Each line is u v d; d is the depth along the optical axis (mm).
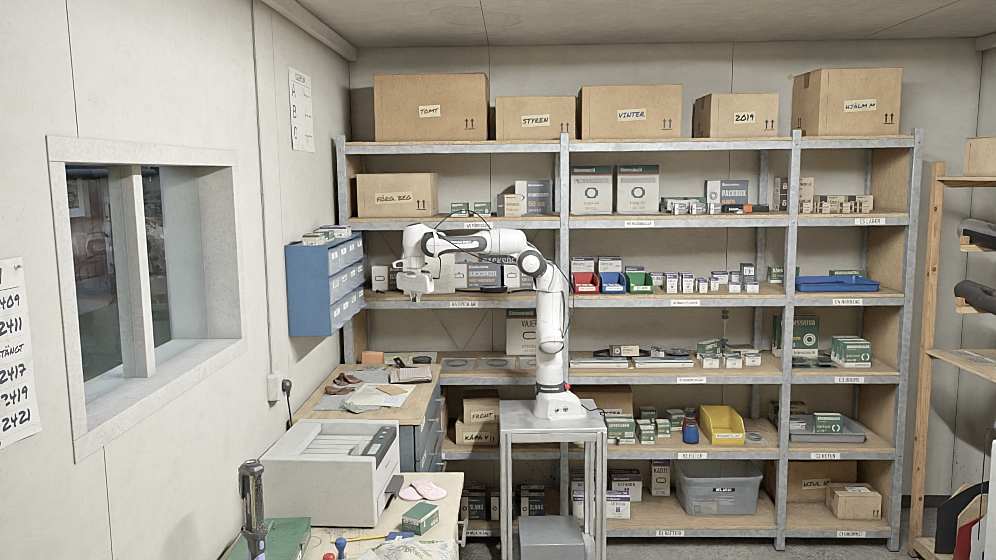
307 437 2354
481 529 3540
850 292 3404
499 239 3031
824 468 3744
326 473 2166
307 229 2953
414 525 2140
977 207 3699
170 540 1770
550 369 3073
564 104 3363
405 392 2943
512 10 2892
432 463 3054
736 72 3689
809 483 3751
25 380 1246
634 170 3653
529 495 3598
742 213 3413
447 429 3757
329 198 3310
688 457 3470
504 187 3788
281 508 2191
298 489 2179
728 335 3862
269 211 2497
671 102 3315
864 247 3735
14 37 1233
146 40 1673
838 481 3753
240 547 1958
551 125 3375
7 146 1213
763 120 3341
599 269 3672
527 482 3990
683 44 3677
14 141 1230
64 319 1354
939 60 3662
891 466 3485
